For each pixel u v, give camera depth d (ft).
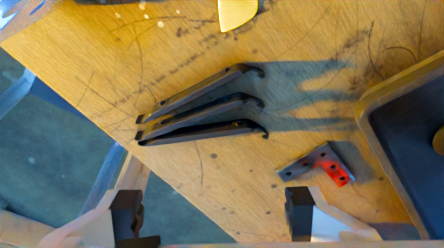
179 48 0.853
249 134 1.006
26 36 0.825
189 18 0.813
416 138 1.019
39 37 0.828
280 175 1.080
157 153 1.034
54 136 4.571
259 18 0.818
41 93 3.295
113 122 0.968
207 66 0.882
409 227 1.255
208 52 0.861
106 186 3.161
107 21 0.811
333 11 0.815
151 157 1.042
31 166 4.839
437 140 1.006
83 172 4.931
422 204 1.175
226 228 1.231
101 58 0.862
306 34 0.844
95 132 4.557
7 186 5.030
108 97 0.923
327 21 0.828
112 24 0.815
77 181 5.022
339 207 1.187
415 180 1.113
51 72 0.878
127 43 0.842
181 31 0.830
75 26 0.816
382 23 0.835
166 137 0.949
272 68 0.891
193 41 0.844
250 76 0.902
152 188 5.148
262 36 0.843
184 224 5.610
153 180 5.061
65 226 0.385
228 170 1.080
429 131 1.006
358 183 1.127
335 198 1.163
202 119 0.910
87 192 5.148
